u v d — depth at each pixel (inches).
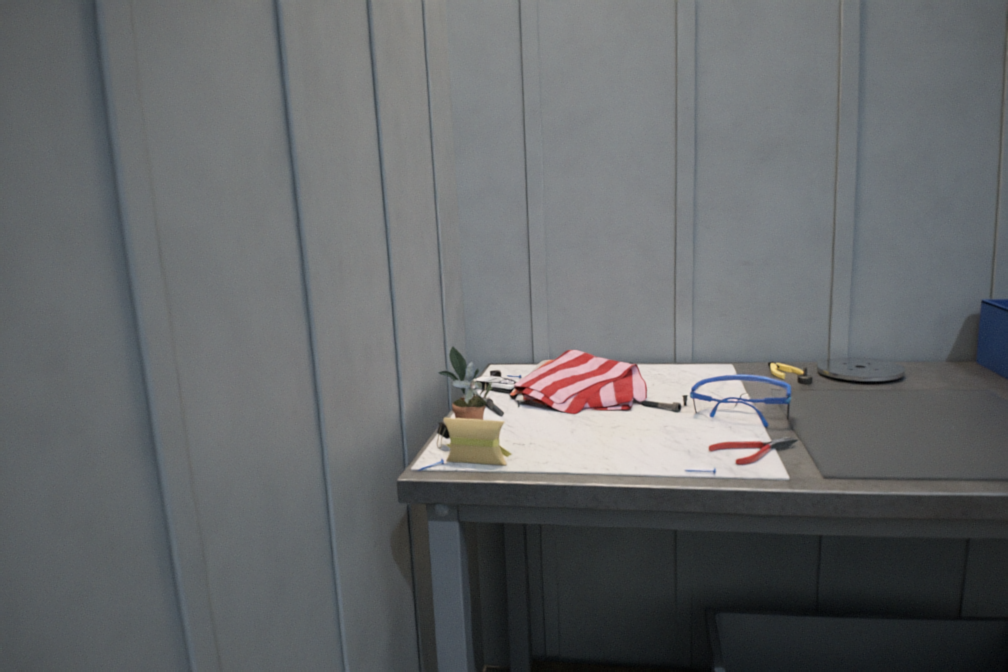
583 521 40.28
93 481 20.72
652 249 60.98
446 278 57.98
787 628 59.26
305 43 34.29
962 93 54.47
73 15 19.83
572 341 63.83
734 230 59.54
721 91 57.50
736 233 59.56
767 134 57.58
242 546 28.54
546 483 38.74
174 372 23.97
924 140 55.67
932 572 62.64
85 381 20.46
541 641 70.64
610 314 62.74
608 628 69.11
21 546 18.12
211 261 26.59
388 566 45.01
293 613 32.69
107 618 21.14
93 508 20.70
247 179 29.09
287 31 31.90
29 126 18.42
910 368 56.90
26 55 18.24
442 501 39.99
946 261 57.24
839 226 57.85
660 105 58.50
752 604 66.11
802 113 56.82
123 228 21.86
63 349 19.65
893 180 56.69
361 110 41.20
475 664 68.47
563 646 70.34
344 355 38.42
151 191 23.32
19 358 18.17
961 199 56.08
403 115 48.62
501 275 63.67
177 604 24.46
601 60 58.55
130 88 21.87
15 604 17.86
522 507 40.74
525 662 67.51
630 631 68.77
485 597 70.69
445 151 59.21
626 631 68.85
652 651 68.82
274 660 30.94
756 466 39.34
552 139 60.49
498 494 39.32
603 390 51.41
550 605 69.35
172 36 24.33
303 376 33.74
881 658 58.29
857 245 58.17
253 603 29.31
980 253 56.65
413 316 50.27
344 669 38.08
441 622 42.96
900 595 63.56
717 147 58.43
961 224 56.46
